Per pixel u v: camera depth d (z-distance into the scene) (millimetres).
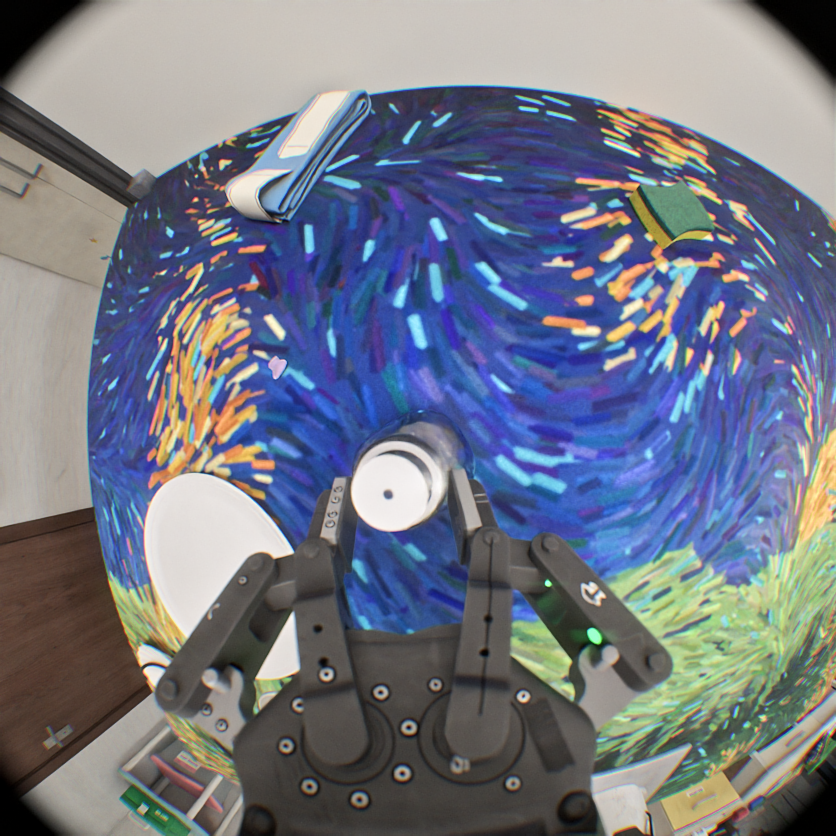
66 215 299
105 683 541
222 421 277
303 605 66
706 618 215
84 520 677
